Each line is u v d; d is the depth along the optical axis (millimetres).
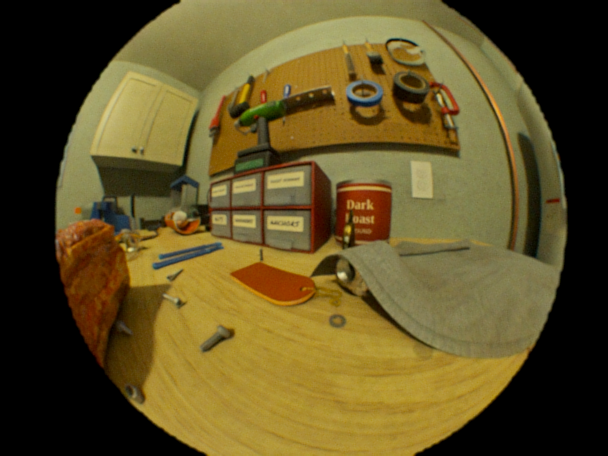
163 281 78
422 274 114
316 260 183
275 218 228
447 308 55
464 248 157
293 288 103
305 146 381
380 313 73
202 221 502
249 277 118
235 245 240
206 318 58
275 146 420
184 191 589
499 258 79
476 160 198
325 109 344
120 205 356
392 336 51
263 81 389
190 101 570
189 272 110
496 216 179
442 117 211
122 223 171
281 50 395
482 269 78
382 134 296
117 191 317
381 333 55
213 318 60
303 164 206
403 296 69
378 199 207
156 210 677
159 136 457
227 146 520
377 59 213
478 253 127
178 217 301
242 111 406
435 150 260
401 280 81
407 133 269
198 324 51
